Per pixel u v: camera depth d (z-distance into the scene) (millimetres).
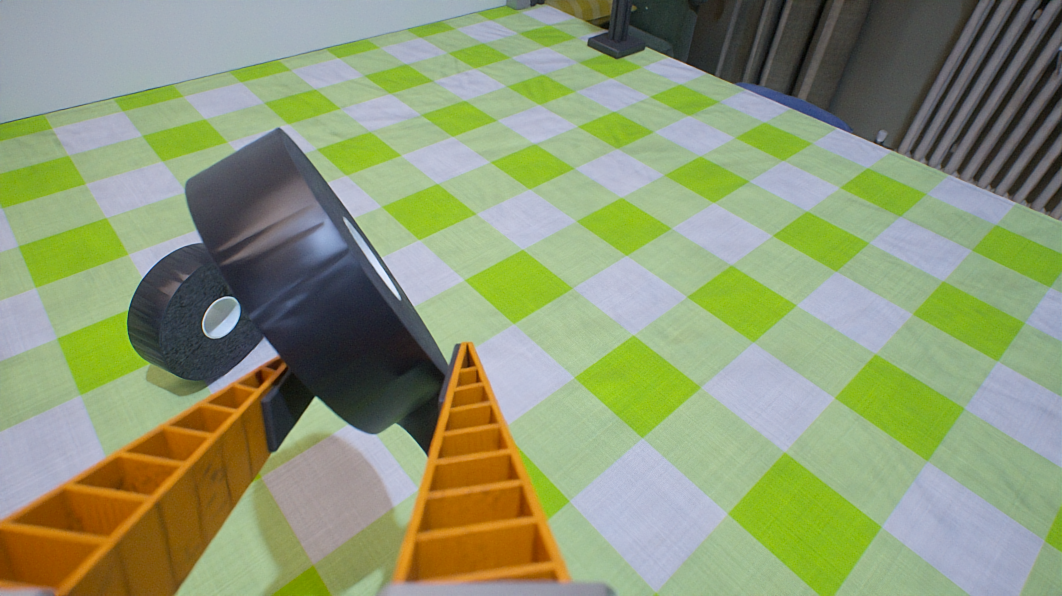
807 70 1749
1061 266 516
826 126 688
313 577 299
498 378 396
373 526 319
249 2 689
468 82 727
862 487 351
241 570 300
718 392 397
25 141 579
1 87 584
